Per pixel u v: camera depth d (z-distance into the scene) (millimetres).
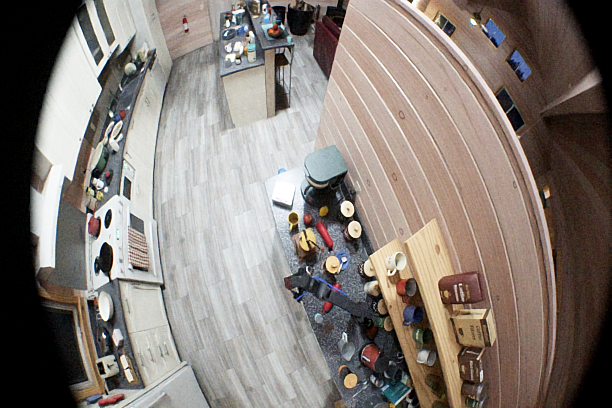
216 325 1608
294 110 2780
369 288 1173
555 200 1286
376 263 892
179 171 2002
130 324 725
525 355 245
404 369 1113
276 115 2666
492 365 405
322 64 3148
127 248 951
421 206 745
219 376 1407
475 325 424
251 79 1889
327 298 784
